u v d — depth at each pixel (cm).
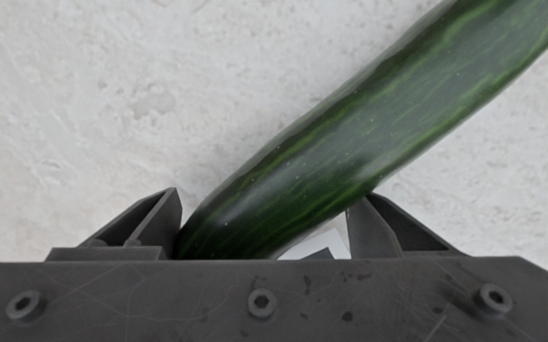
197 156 13.3
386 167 9.4
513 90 11.8
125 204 14.2
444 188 13.1
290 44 11.8
